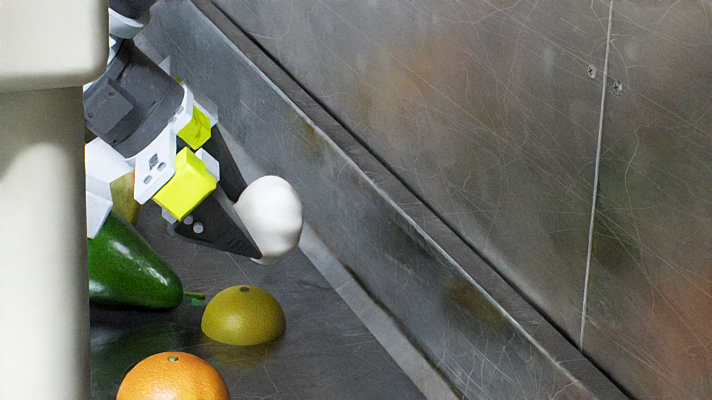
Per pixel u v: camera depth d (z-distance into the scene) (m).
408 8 1.267
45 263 0.703
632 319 1.010
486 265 1.181
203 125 1.025
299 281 1.383
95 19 0.660
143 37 1.894
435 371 1.229
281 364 1.257
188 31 1.730
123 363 1.250
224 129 1.647
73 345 0.724
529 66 1.096
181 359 1.182
